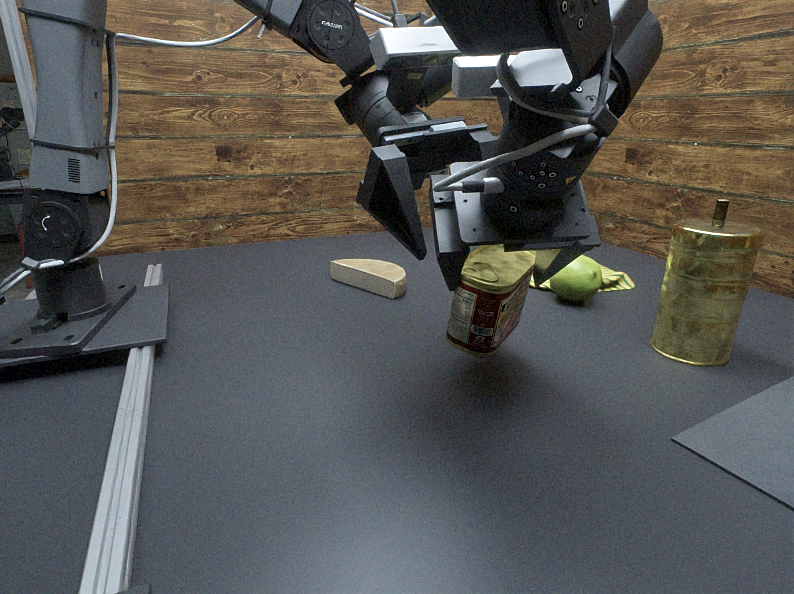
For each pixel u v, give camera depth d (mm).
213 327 600
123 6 793
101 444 386
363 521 314
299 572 279
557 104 262
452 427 410
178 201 918
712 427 408
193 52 852
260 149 946
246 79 898
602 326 610
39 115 457
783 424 413
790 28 668
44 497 332
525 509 325
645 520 317
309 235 1039
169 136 878
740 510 325
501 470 361
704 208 813
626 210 960
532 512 322
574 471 360
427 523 313
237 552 291
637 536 304
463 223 368
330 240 1023
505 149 308
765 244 733
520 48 250
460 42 263
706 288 488
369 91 498
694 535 305
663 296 531
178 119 875
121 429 371
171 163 893
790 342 570
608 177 991
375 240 1025
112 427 407
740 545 299
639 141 913
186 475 353
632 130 924
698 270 488
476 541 300
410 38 422
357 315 639
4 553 290
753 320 632
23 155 4261
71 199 488
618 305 679
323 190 1020
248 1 455
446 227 390
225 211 957
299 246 974
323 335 580
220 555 289
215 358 524
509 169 315
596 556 290
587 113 268
